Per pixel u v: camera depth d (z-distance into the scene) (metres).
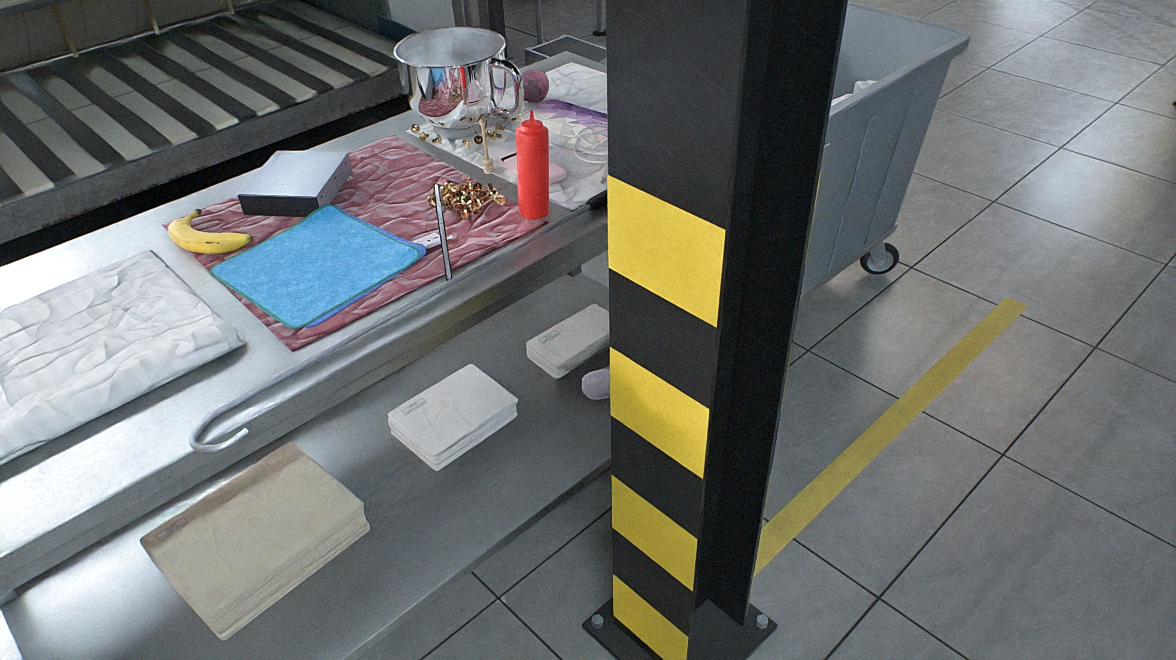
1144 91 3.843
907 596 1.854
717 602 1.822
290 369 1.182
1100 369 2.404
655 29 0.939
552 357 2.106
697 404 1.210
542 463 1.899
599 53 3.275
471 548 1.724
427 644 1.800
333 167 1.577
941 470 2.132
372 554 1.720
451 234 1.461
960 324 2.581
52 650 1.571
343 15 3.855
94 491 1.032
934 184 3.245
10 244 3.110
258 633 1.587
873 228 2.524
